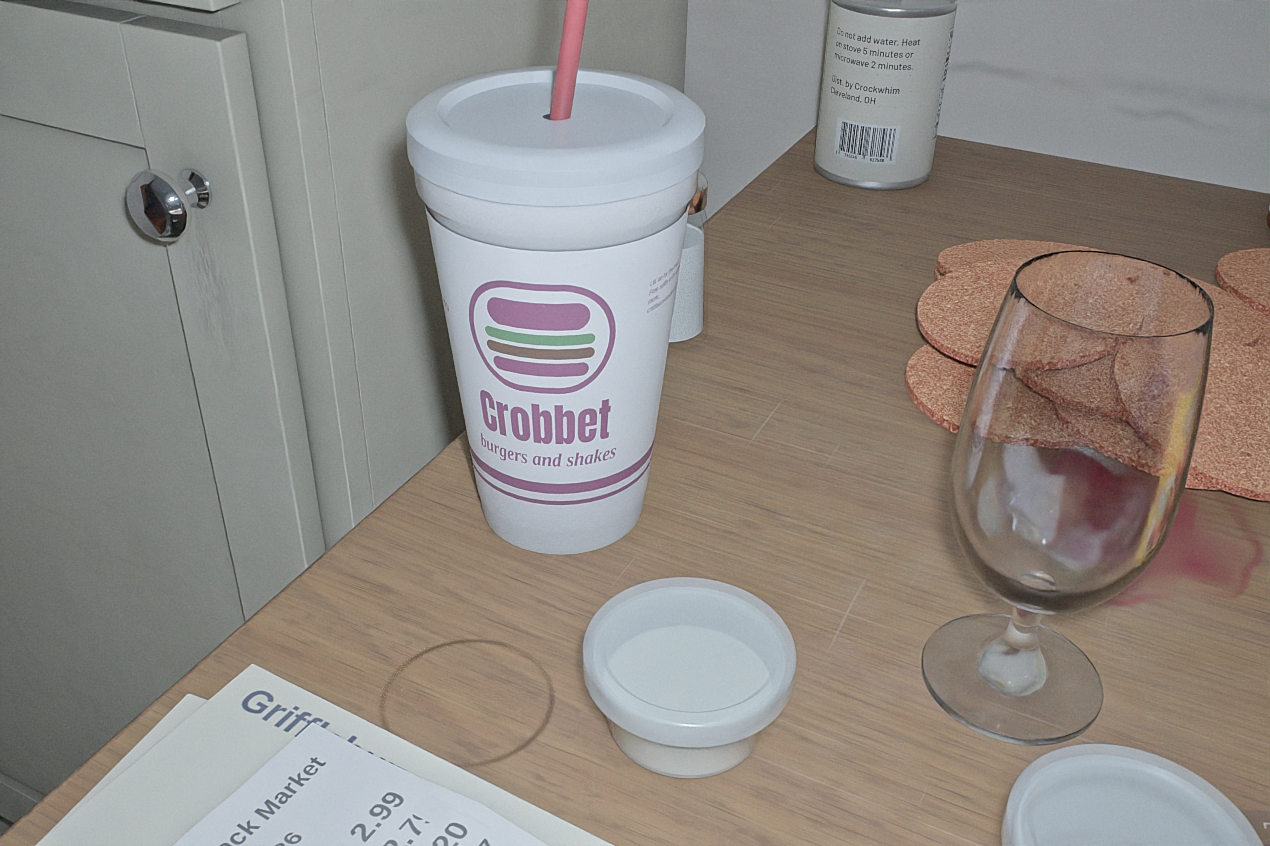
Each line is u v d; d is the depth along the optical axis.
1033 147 0.831
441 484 0.483
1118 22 0.768
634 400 0.415
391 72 0.602
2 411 0.774
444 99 0.392
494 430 0.419
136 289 0.648
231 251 0.586
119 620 0.838
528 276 0.372
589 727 0.377
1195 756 0.370
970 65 0.824
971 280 0.583
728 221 0.704
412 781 0.347
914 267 0.656
